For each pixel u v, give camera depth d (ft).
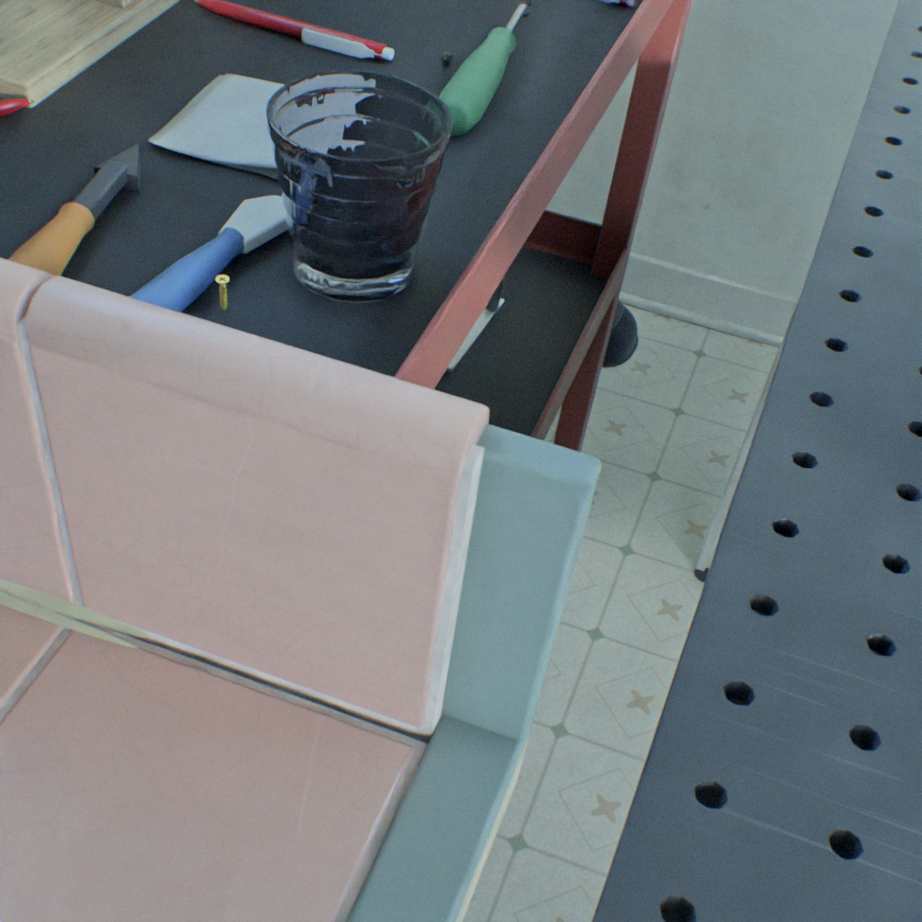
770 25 5.333
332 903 1.007
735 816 1.492
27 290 0.933
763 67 5.470
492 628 1.027
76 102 2.311
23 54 2.321
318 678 1.124
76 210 1.957
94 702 1.123
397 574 0.975
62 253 1.889
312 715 1.135
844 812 1.510
